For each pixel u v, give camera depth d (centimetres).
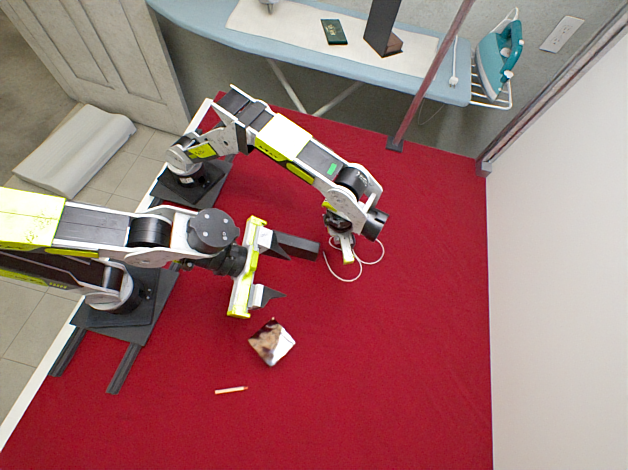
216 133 54.0
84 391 63.2
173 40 145.6
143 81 155.2
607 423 45.2
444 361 73.0
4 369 124.6
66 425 60.4
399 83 92.4
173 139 186.9
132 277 65.5
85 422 60.9
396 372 70.8
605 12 96.8
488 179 99.0
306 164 48.1
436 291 80.9
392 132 161.6
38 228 34.6
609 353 47.6
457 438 66.0
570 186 64.5
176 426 62.0
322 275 79.8
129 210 162.4
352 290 78.8
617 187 54.0
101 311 66.7
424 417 67.2
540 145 77.9
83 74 164.7
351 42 98.9
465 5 63.0
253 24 98.1
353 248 84.3
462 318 78.3
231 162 92.9
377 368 70.8
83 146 165.2
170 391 64.7
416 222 90.2
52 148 165.2
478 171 99.7
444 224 90.9
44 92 193.9
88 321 65.5
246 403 65.1
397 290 80.0
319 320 74.5
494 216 89.7
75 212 37.6
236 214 85.5
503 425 64.6
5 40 211.8
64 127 171.8
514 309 70.9
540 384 58.4
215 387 65.8
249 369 68.1
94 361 65.8
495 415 67.6
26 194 35.3
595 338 50.4
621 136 56.0
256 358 69.2
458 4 104.7
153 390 64.5
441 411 68.0
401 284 80.9
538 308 64.0
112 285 56.4
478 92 130.4
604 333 49.2
